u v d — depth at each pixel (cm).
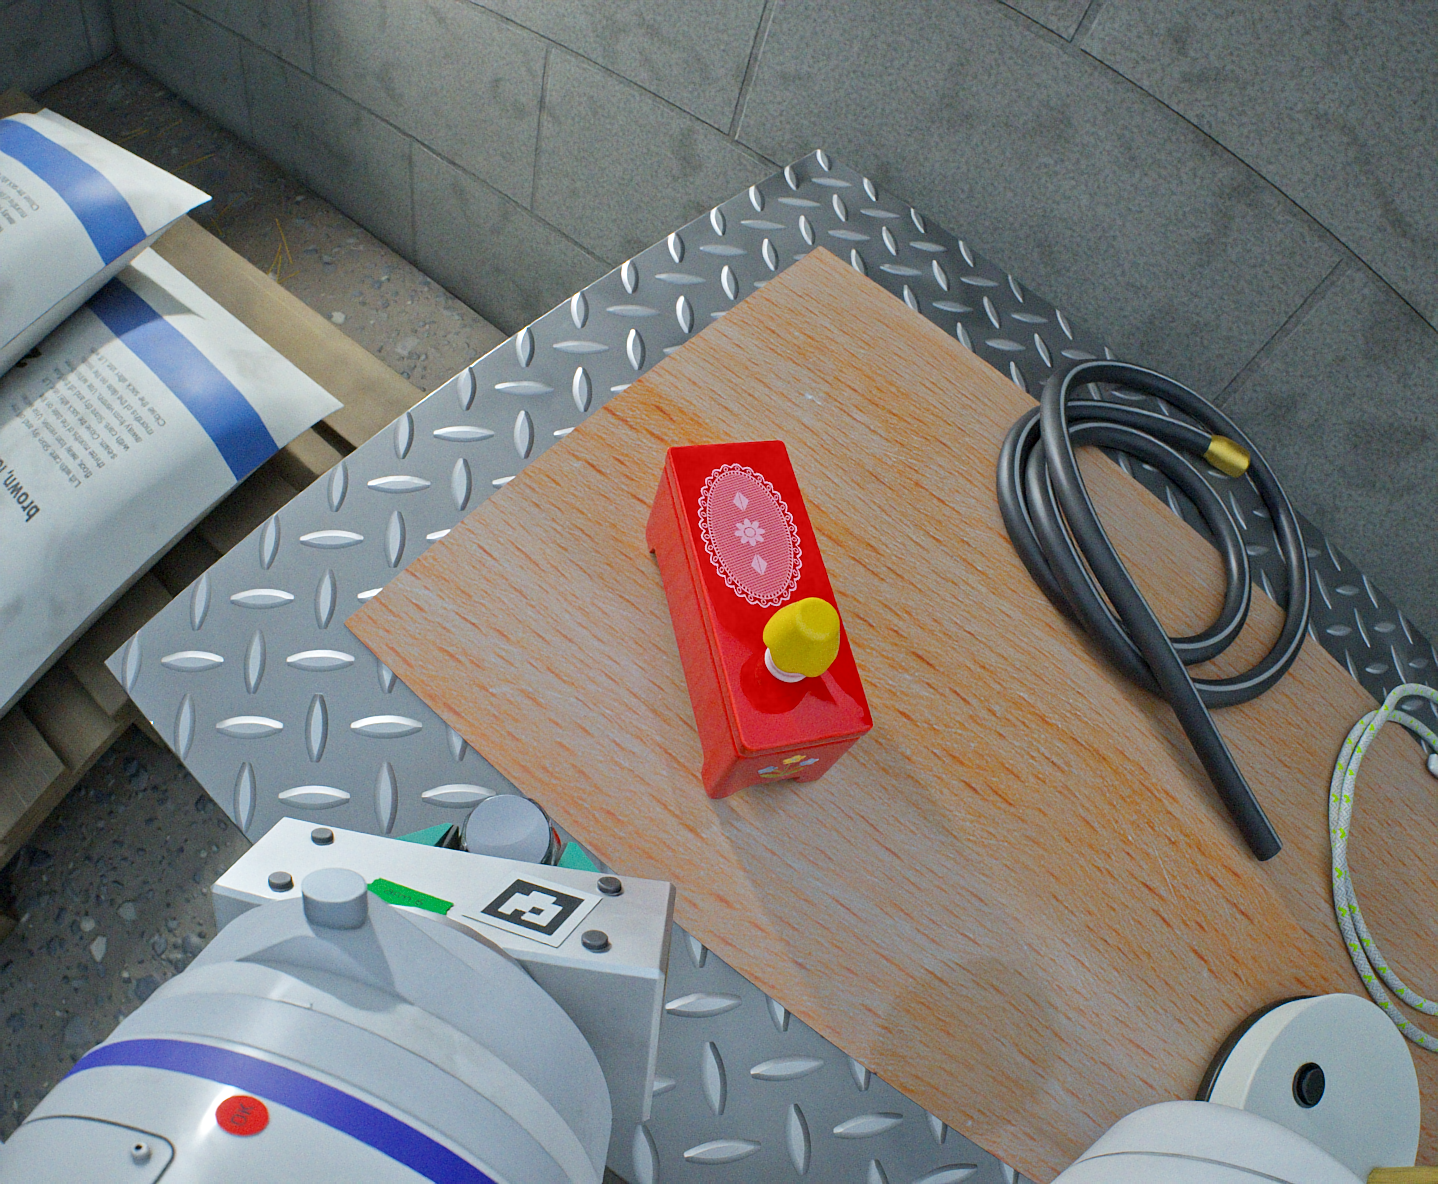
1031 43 48.9
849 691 32.2
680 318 48.5
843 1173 29.9
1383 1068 32.6
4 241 55.7
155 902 71.0
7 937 64.3
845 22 55.7
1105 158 51.6
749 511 34.9
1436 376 45.0
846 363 49.6
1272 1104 30.9
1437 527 51.1
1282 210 45.8
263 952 12.2
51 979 64.1
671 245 51.4
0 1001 61.1
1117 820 39.8
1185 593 47.7
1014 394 51.8
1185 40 42.4
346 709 34.3
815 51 58.9
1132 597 41.3
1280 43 38.6
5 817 58.8
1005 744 40.4
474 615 37.5
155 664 32.9
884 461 46.7
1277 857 40.9
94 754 66.1
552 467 41.9
